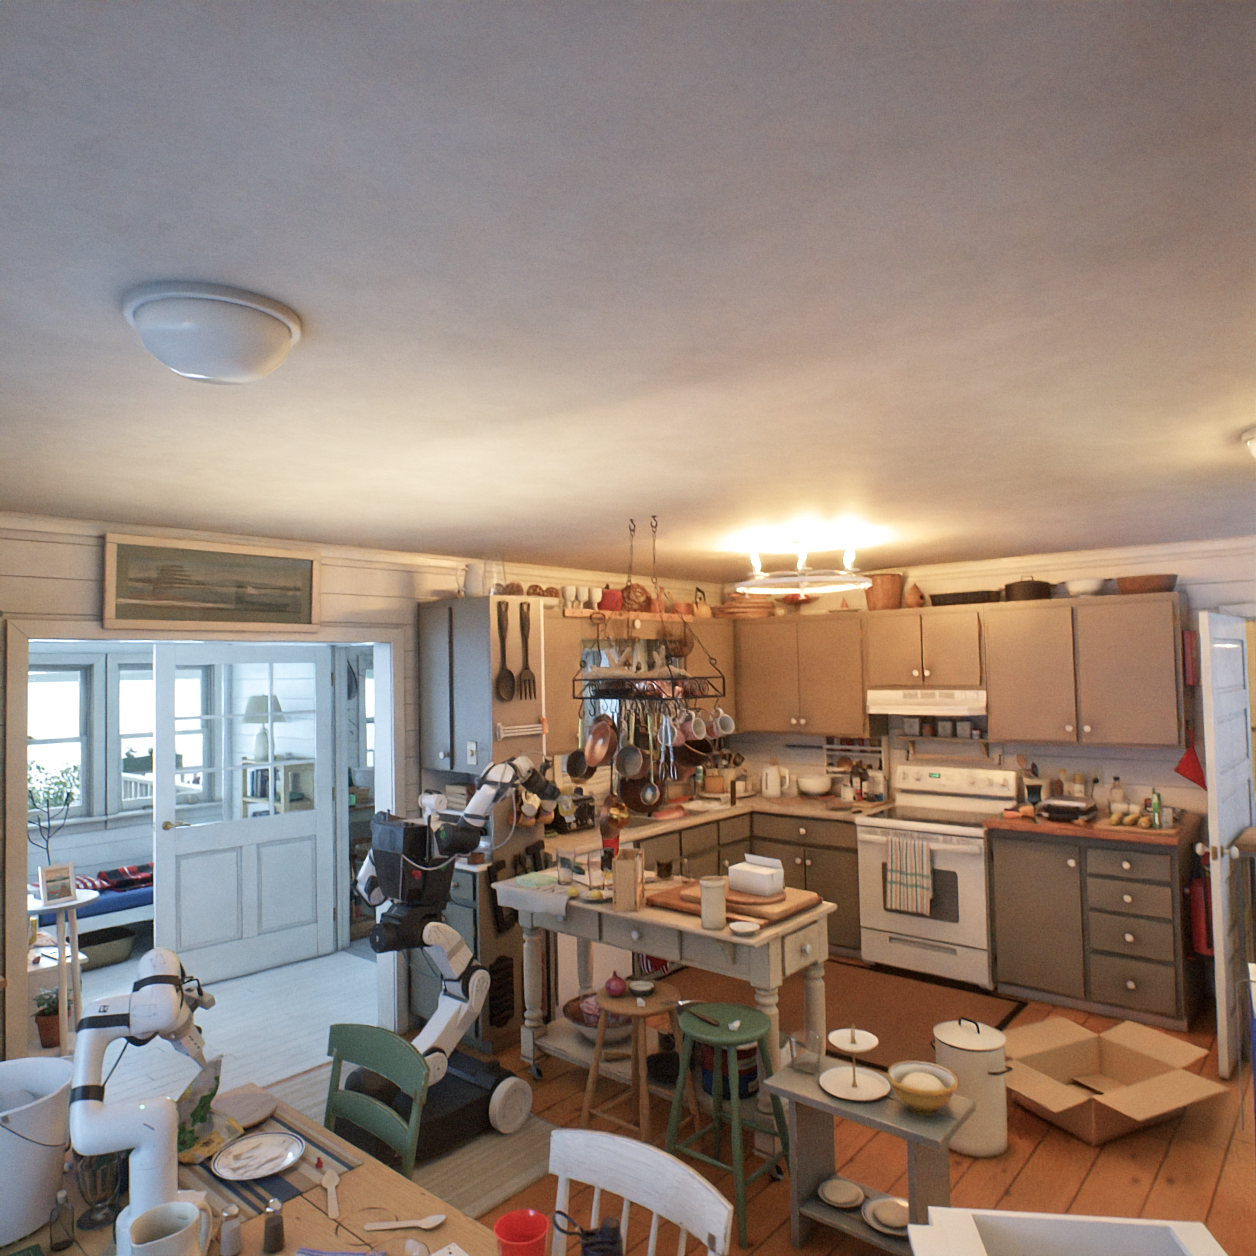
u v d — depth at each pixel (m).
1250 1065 3.887
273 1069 4.077
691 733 3.443
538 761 4.480
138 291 1.414
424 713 4.579
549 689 4.938
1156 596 4.649
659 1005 3.166
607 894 3.606
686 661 5.924
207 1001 1.988
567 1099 3.741
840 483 3.089
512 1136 3.439
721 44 0.890
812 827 5.578
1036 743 5.030
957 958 4.885
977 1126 3.226
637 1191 1.655
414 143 1.047
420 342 1.684
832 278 1.442
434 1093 3.454
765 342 1.723
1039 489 3.269
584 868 4.148
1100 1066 3.824
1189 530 4.410
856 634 5.755
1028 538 4.588
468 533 4.033
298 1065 4.116
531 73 0.928
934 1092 2.523
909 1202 2.512
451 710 4.456
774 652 6.159
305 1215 1.742
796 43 0.891
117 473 2.698
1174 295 1.532
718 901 3.139
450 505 3.345
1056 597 5.253
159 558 3.645
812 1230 2.831
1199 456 2.776
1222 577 4.705
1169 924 4.239
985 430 2.415
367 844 6.681
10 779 3.229
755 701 6.254
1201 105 1.000
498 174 1.118
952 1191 3.021
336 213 1.203
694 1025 2.983
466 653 4.393
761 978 3.126
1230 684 4.218
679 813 5.520
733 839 5.708
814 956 3.325
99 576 3.506
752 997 4.839
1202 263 1.407
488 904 4.191
